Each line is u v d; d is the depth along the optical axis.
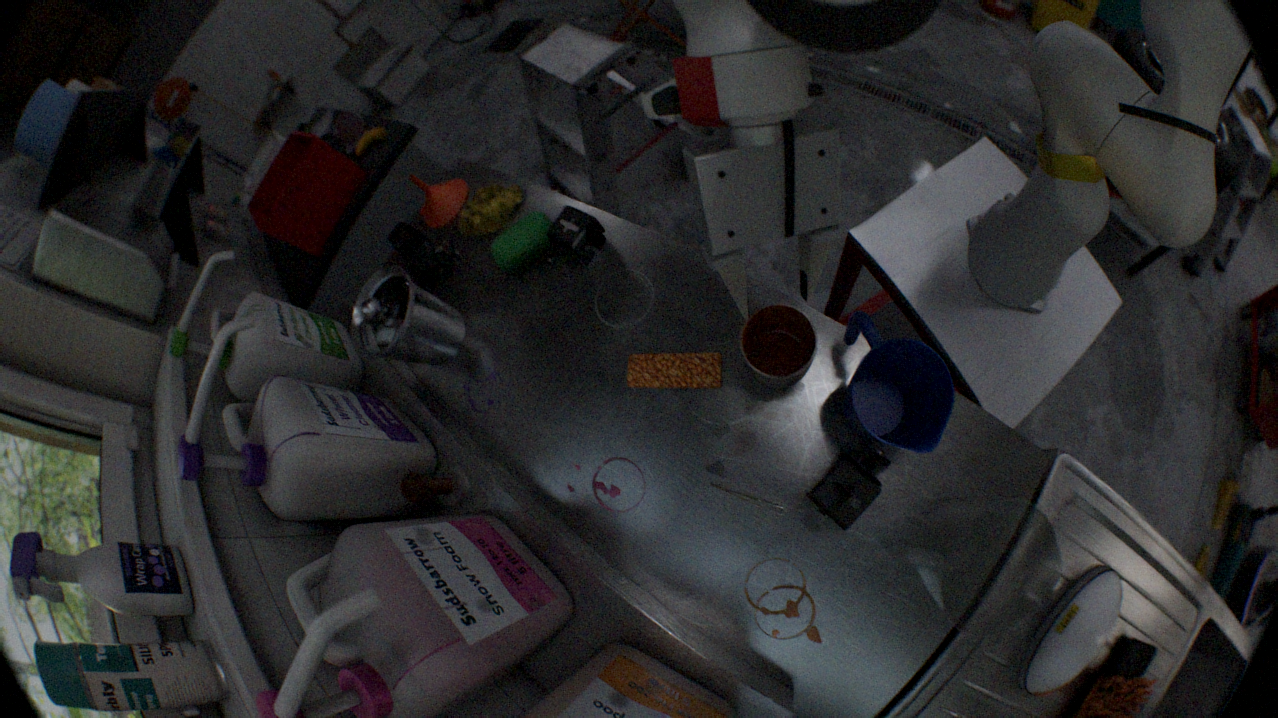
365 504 0.435
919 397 0.360
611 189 1.273
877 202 1.316
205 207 1.028
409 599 0.263
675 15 1.966
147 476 0.330
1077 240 0.267
